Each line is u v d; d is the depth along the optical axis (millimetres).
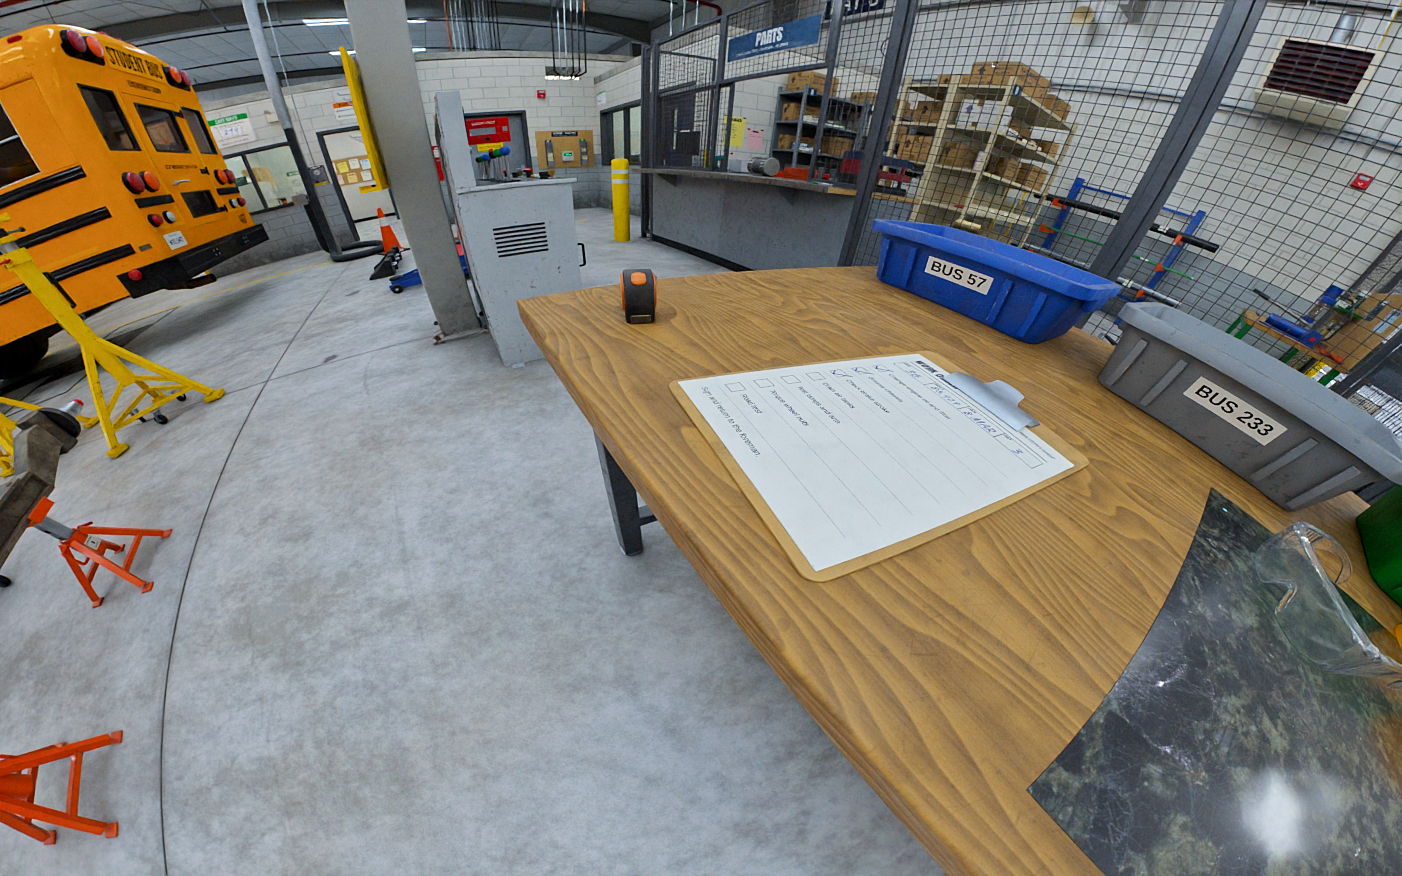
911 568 209
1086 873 72
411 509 1138
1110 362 388
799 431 295
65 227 1120
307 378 1741
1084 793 101
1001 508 242
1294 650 128
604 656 839
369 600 886
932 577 204
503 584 970
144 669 586
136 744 437
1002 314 492
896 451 282
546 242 1427
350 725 628
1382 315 828
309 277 3498
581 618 913
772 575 207
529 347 1787
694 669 824
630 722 719
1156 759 105
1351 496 250
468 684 752
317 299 2801
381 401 1580
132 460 1192
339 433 1404
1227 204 2022
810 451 279
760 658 847
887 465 270
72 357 2269
